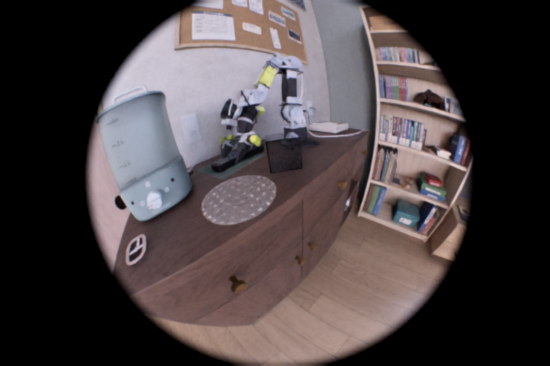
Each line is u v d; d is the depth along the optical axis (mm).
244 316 263
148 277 72
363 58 623
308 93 840
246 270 196
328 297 512
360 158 632
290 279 403
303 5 421
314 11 530
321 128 683
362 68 688
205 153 489
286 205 210
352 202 1008
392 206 959
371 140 961
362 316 326
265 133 686
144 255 95
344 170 430
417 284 308
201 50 295
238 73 460
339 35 606
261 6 295
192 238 145
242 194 235
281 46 527
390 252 636
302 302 515
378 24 247
